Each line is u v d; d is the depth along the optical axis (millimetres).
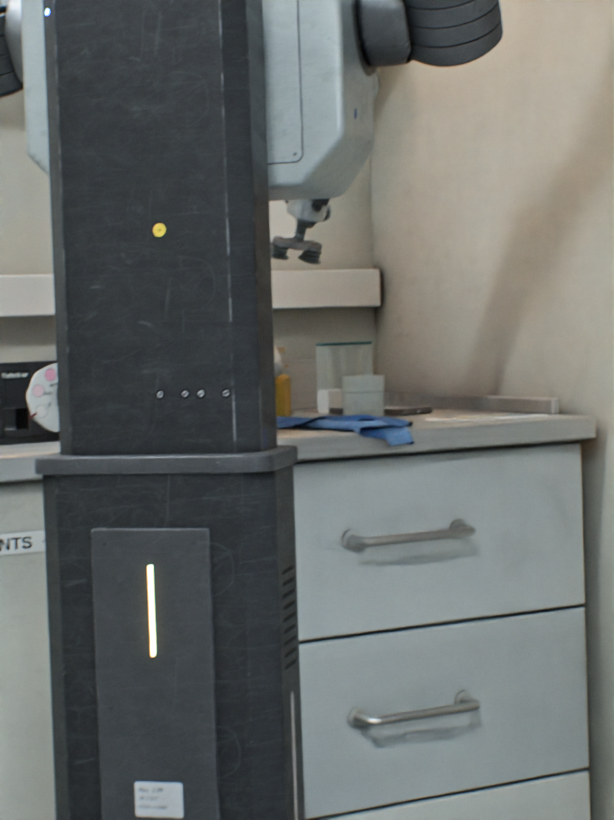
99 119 1616
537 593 2350
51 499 1641
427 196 2732
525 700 2345
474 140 2612
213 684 1600
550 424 2322
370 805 2235
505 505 2321
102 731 1629
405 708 2256
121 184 1614
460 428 2255
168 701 1611
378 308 2879
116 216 1617
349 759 2218
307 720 2188
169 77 1597
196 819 1611
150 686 1615
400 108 2788
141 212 1611
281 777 1613
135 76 1605
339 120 1679
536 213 2486
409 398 2749
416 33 1738
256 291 1608
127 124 1609
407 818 2262
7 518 1997
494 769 2324
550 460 2354
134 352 1620
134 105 1607
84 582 1628
